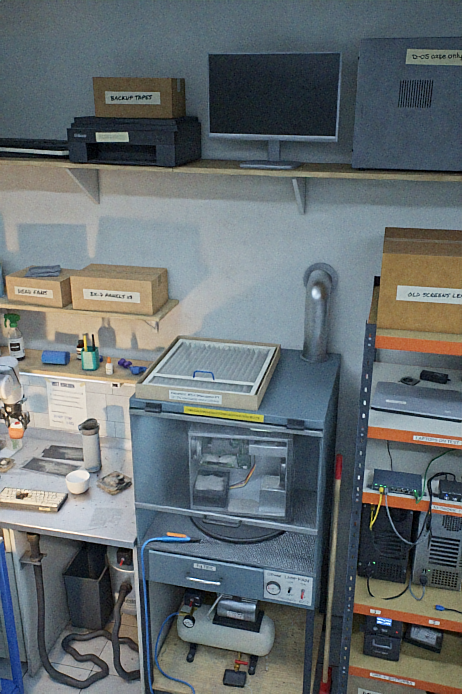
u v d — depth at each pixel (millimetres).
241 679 2983
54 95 2777
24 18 2694
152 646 3031
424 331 2199
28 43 2725
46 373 3008
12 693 2900
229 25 2520
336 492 2570
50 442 3389
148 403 2422
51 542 3179
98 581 3255
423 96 2232
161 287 2852
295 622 3299
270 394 2482
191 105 2658
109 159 2528
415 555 2620
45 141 2679
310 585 2549
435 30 2367
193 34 2562
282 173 2371
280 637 3210
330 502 3034
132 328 3085
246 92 2427
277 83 2383
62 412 3340
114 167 2512
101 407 3274
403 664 2696
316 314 2701
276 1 2453
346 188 2630
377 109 2283
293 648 3149
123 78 2423
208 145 2698
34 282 2840
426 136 2272
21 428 2998
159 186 2809
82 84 2732
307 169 2410
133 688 3073
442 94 2214
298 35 2476
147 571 2721
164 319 3029
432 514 2534
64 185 2910
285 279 2823
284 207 2715
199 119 2670
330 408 2519
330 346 2884
